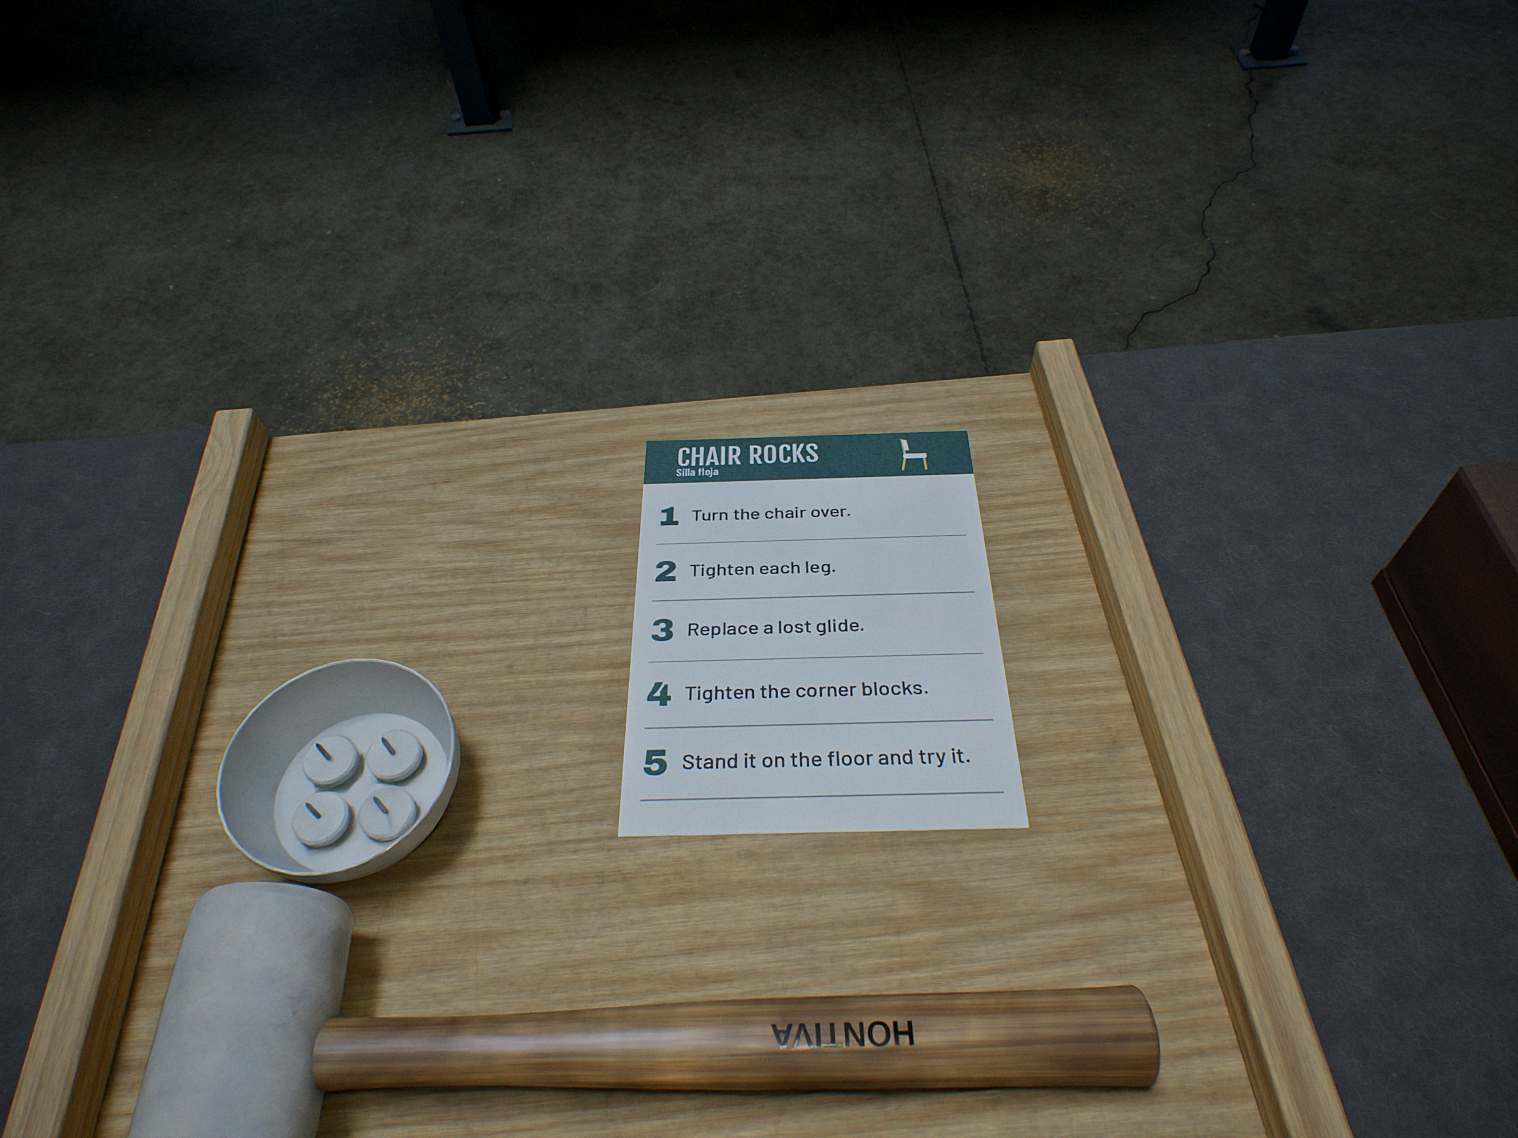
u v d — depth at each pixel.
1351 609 0.463
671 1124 0.366
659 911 0.408
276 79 1.787
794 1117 0.366
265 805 0.432
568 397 1.337
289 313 1.449
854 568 0.495
